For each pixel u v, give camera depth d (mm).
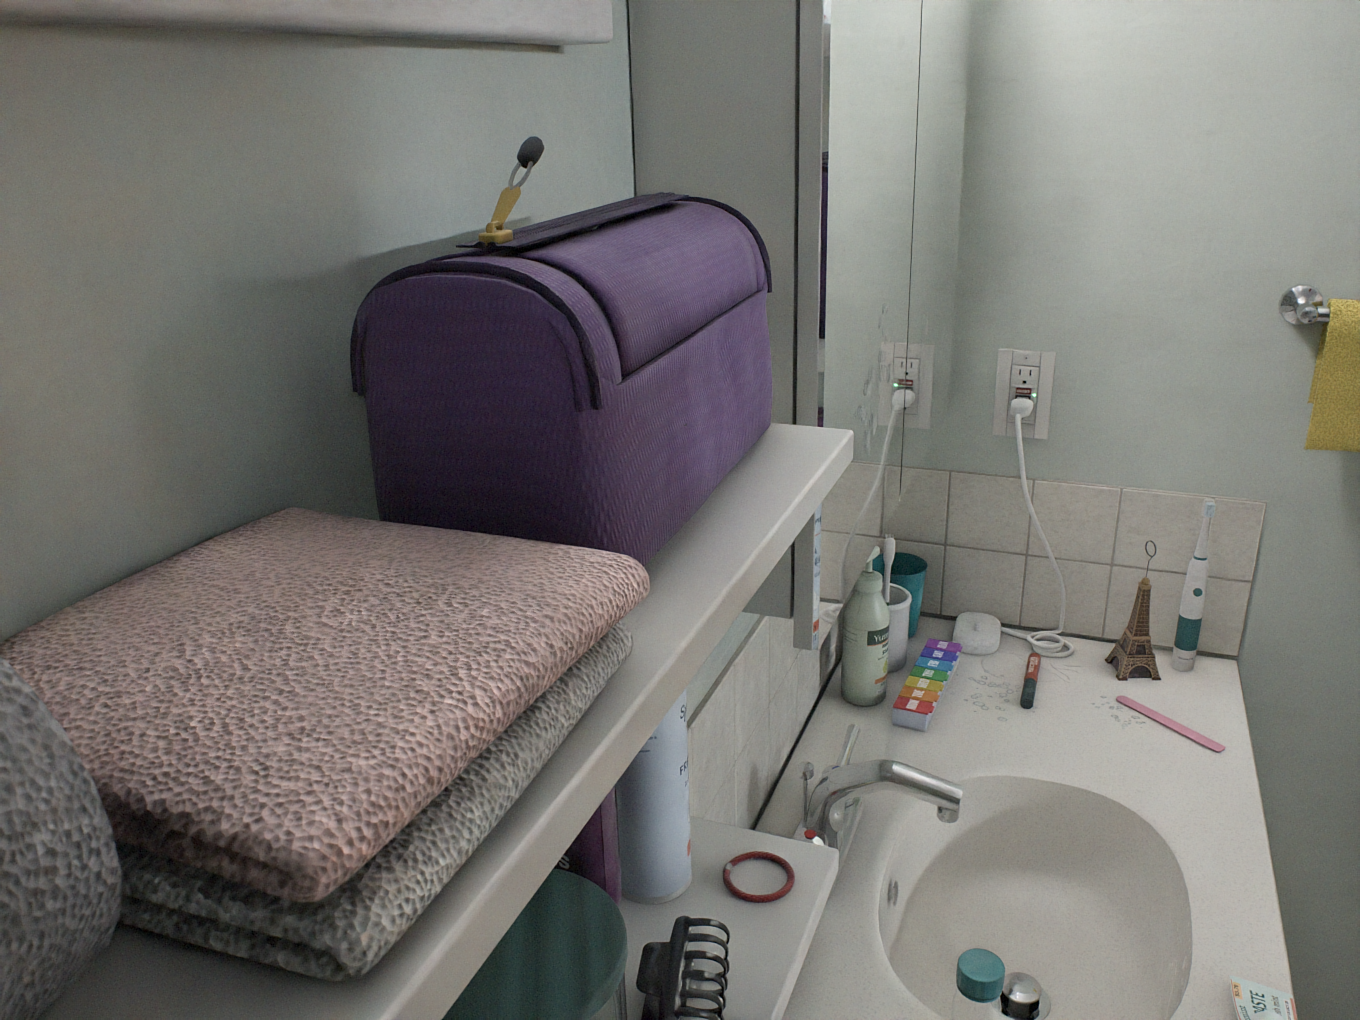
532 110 550
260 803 222
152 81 332
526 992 448
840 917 969
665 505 409
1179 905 1004
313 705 253
